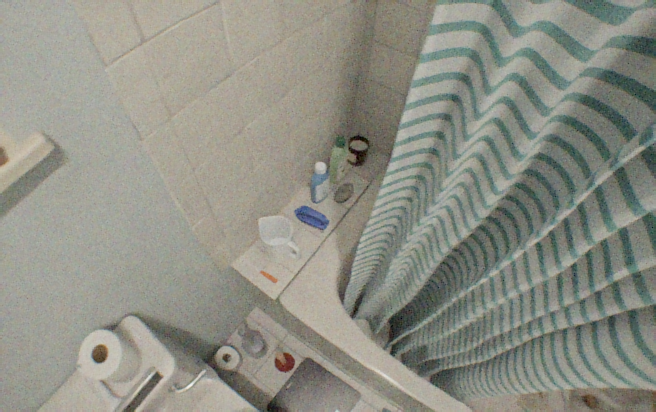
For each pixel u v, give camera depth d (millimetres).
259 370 1344
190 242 802
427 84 354
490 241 542
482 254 566
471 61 334
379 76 1048
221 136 685
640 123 253
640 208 248
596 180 258
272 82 729
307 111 938
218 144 690
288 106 842
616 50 246
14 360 471
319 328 935
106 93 414
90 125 418
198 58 518
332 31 811
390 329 1285
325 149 1199
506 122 351
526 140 313
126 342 602
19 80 302
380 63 1007
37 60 308
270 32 627
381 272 812
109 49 374
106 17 344
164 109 518
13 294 417
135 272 670
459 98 378
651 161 243
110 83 411
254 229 1055
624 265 300
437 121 421
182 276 847
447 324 685
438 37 298
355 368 1086
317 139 1096
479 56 316
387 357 885
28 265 421
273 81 730
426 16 793
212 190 758
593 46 212
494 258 525
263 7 569
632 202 255
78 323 574
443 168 428
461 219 498
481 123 345
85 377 583
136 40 401
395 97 1069
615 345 362
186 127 585
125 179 529
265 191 984
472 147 402
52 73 330
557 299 412
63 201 434
